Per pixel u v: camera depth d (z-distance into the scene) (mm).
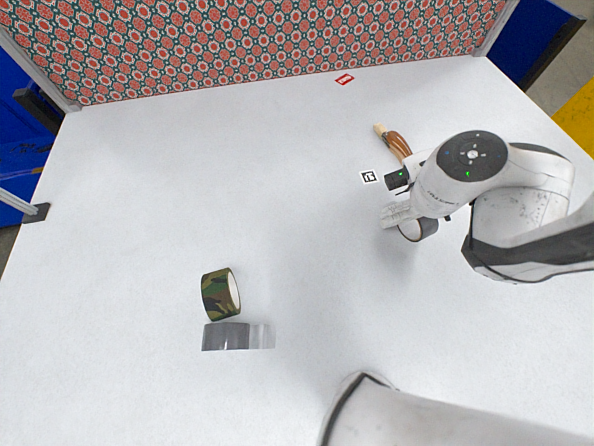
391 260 601
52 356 510
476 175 273
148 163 771
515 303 546
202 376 490
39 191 726
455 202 330
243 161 766
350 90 932
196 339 523
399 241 625
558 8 1182
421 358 498
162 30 767
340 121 848
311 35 866
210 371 494
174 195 708
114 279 590
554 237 207
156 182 733
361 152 776
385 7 832
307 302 557
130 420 456
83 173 756
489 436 125
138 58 821
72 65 797
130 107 909
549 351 498
